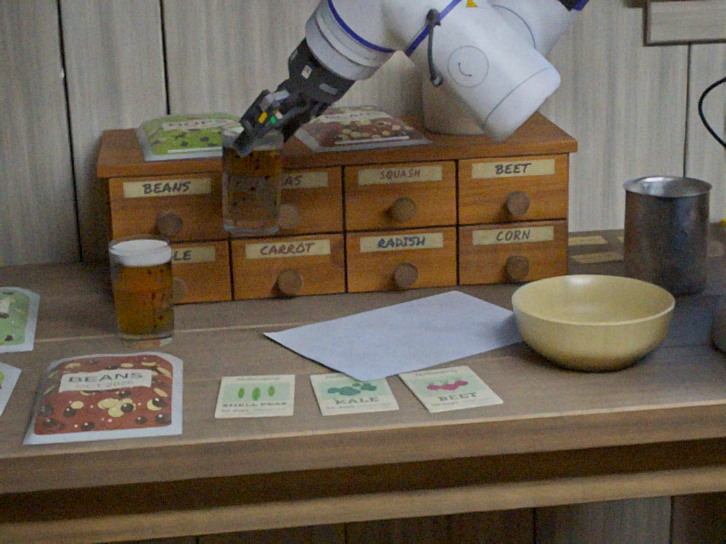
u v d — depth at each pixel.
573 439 1.551
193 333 1.814
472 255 1.958
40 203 2.115
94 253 2.147
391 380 1.643
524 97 1.511
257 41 2.089
